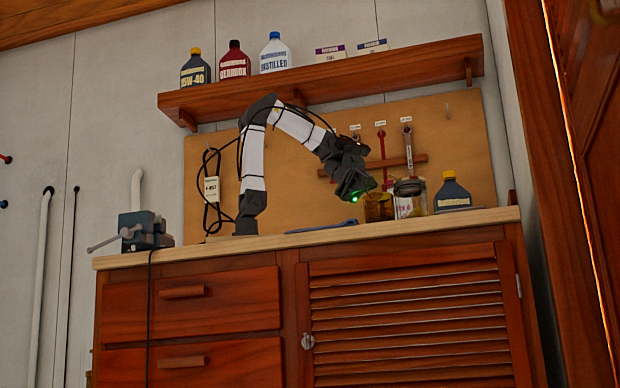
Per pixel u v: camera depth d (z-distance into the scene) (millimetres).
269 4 2473
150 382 1599
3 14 2546
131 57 2581
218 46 2482
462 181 2059
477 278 1460
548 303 1537
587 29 1132
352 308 1525
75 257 2386
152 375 1602
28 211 2503
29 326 2355
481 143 2078
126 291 1688
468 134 2098
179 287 1619
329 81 2132
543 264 1533
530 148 1416
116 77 2573
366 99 2248
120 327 1664
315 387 1490
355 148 1919
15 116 2657
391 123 2182
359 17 2349
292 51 2385
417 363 1446
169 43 2549
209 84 2216
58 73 2660
